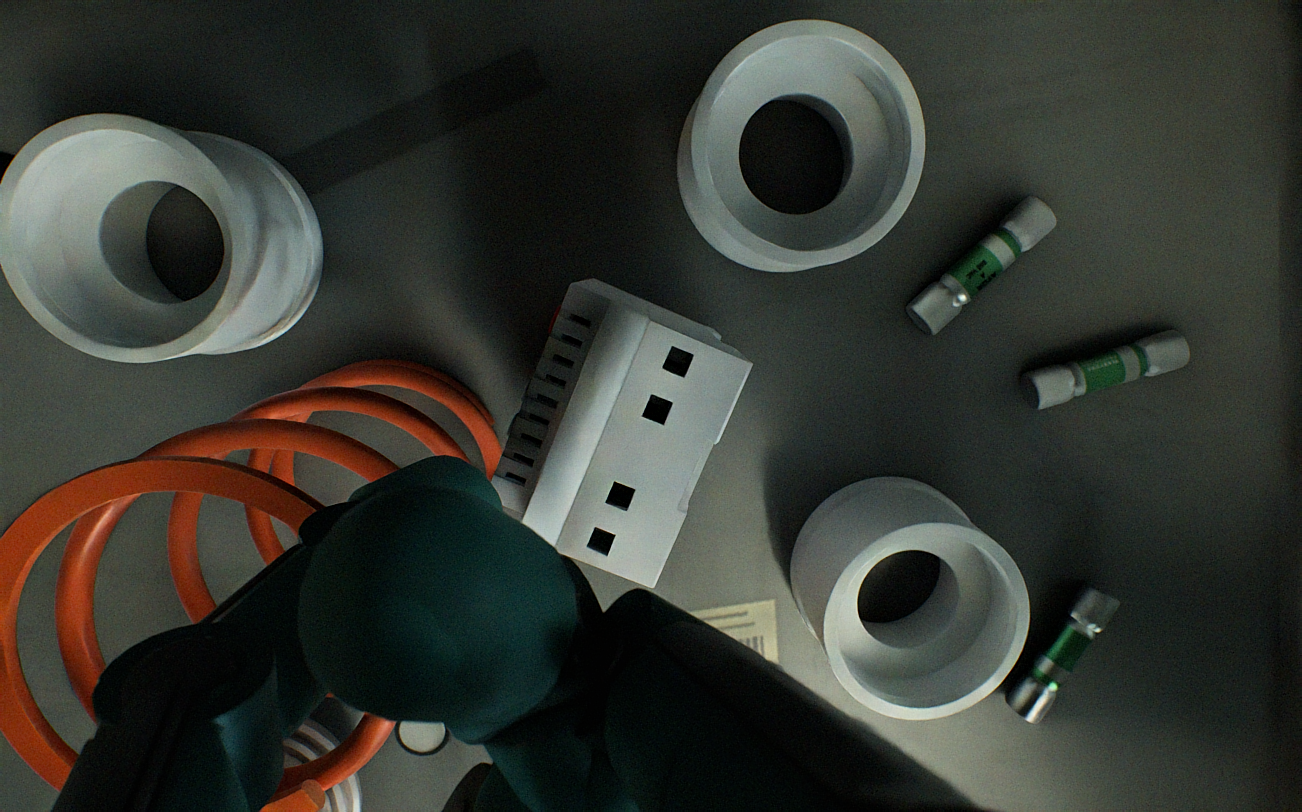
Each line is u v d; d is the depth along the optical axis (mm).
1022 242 250
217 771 82
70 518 137
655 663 81
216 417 256
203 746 83
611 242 254
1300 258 266
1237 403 277
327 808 252
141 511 259
